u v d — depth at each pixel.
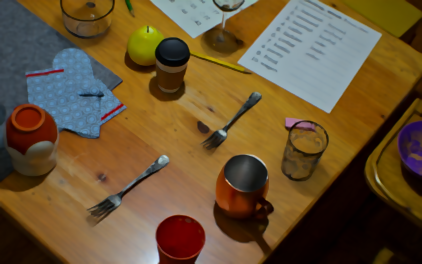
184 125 1.377
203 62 1.475
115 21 1.516
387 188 1.330
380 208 1.695
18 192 1.250
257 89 1.449
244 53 1.503
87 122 1.339
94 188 1.273
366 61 1.531
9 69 1.404
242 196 1.189
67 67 1.420
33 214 1.228
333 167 1.358
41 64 1.420
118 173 1.297
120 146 1.332
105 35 1.489
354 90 1.478
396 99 1.477
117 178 1.291
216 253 1.226
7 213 1.231
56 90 1.380
